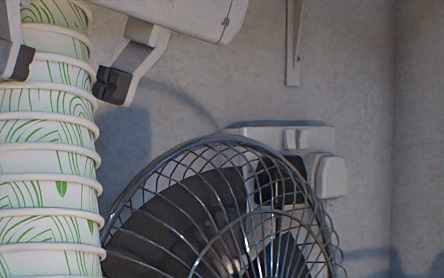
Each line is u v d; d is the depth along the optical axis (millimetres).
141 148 915
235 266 635
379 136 1166
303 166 974
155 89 920
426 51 1142
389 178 1188
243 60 997
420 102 1153
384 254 1195
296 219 674
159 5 500
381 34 1151
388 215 1193
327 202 1023
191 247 612
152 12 500
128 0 486
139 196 918
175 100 938
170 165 941
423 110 1151
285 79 1042
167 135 935
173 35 929
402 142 1176
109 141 888
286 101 1047
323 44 1081
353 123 1130
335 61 1097
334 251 712
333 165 1006
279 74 1036
